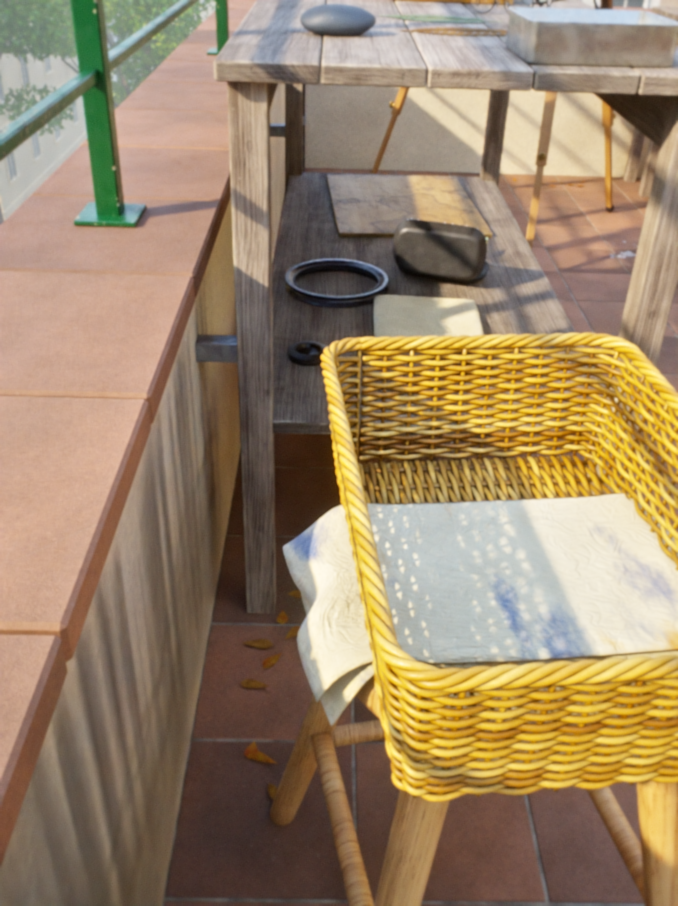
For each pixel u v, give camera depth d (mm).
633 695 441
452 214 1782
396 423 759
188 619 1028
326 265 1511
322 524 684
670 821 645
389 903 621
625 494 717
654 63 869
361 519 516
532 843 962
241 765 1036
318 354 1221
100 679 619
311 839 958
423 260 1446
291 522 1435
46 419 635
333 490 1515
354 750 1061
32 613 467
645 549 657
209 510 1196
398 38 992
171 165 1215
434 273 1453
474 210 1809
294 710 1108
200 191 1117
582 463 781
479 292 1462
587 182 3199
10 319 776
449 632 578
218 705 1111
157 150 1281
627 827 770
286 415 1103
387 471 759
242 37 962
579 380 760
